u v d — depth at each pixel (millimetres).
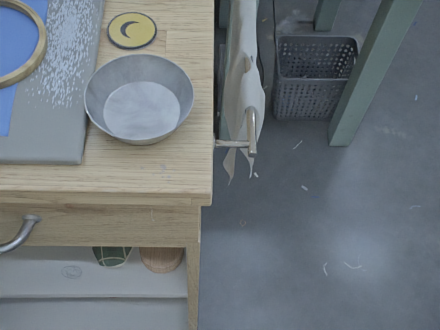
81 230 612
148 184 487
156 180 490
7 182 483
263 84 1669
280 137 1566
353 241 1396
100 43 579
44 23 573
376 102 1650
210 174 496
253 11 718
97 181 487
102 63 564
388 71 1720
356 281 1338
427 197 1477
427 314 1304
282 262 1356
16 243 558
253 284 1322
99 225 599
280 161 1521
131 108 531
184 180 491
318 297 1312
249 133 614
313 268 1351
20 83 529
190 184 489
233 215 1422
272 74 1697
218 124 1583
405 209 1454
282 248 1377
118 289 888
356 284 1334
